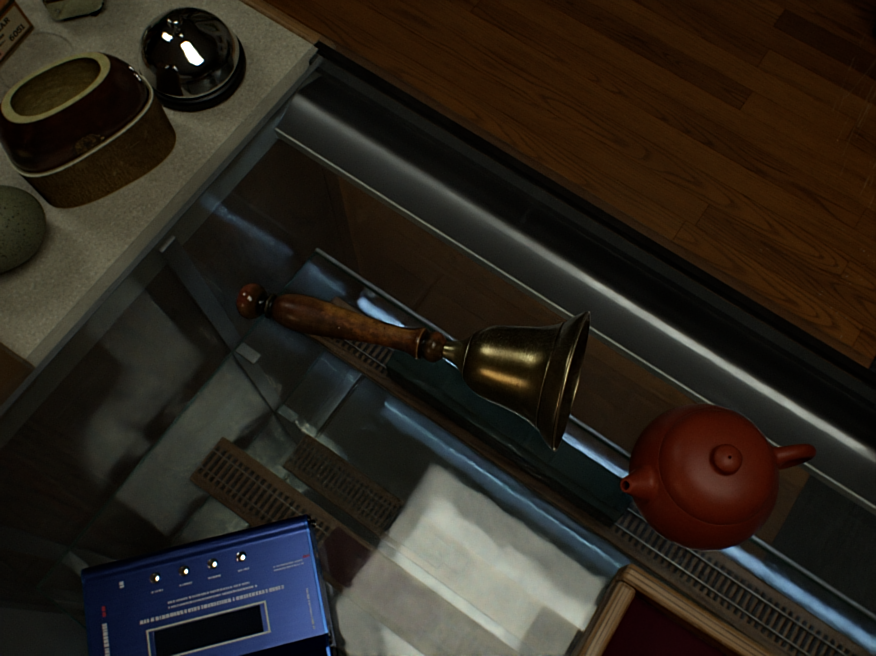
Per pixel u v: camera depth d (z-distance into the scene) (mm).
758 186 1726
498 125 1774
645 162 1744
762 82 1814
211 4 737
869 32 1860
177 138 691
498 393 533
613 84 1810
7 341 630
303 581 510
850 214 1705
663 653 519
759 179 1732
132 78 617
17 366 588
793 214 1704
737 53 1839
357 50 1838
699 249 1677
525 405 526
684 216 1702
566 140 1762
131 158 654
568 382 582
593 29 1860
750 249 1677
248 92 706
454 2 1883
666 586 510
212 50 672
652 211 1705
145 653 496
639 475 513
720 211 1706
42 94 619
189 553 515
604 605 511
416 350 557
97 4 719
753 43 1849
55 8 710
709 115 1784
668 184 1727
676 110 1788
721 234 1688
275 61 717
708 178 1732
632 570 513
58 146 604
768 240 1684
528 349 525
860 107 1793
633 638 522
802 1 1888
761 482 496
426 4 1881
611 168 1739
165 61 666
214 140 690
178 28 665
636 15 1873
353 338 572
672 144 1759
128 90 615
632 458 540
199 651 496
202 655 496
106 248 656
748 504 493
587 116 1782
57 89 624
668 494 506
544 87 1807
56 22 730
